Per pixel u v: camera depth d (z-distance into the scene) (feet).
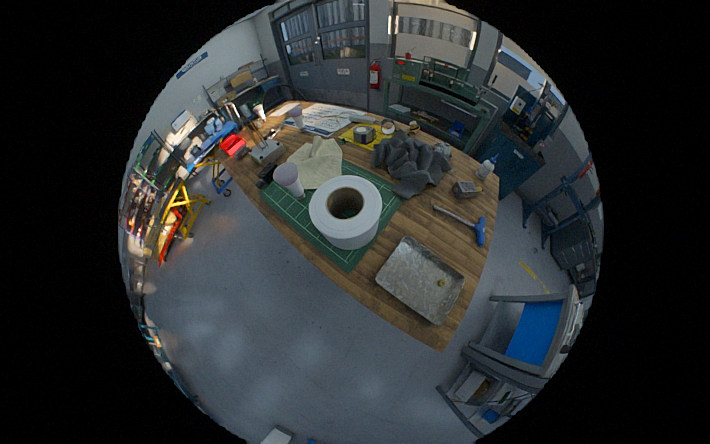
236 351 2.672
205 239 4.251
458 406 1.719
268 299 3.460
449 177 1.424
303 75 6.543
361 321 3.256
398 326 0.905
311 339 3.059
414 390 2.323
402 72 3.143
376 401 2.240
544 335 0.827
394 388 2.413
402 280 1.032
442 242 1.140
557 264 3.093
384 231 1.196
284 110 2.377
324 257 1.125
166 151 3.087
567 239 2.345
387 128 1.809
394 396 2.288
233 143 2.021
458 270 1.039
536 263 3.367
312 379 2.556
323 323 3.242
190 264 3.791
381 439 1.351
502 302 2.590
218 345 2.633
